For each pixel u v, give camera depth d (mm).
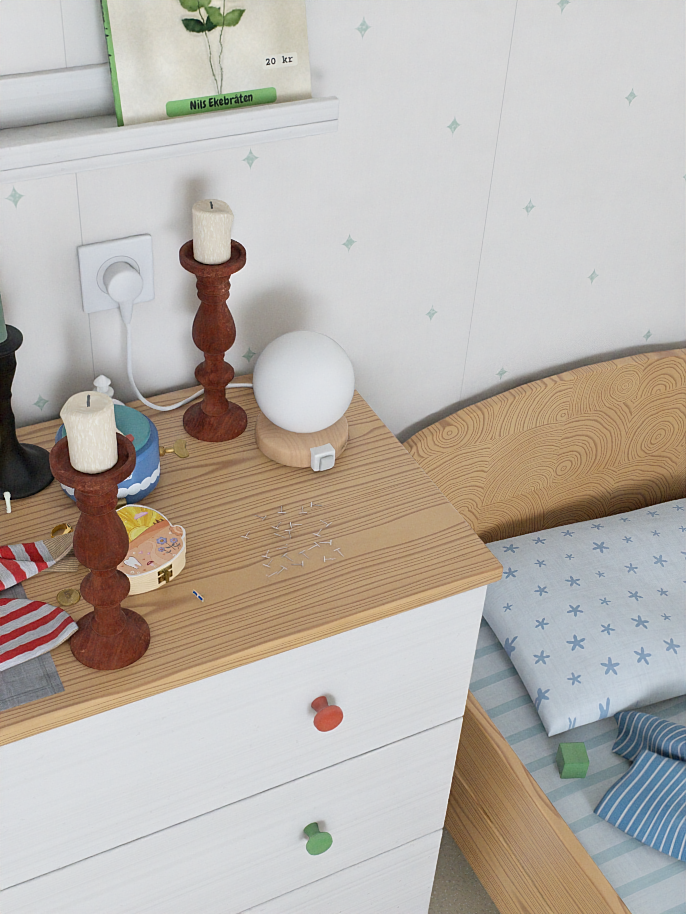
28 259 1308
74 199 1290
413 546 1289
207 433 1405
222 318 1330
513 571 1773
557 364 1802
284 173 1390
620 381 1818
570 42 1464
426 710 1383
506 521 1895
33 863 1219
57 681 1119
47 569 1230
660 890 1476
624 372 1809
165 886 1354
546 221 1621
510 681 1720
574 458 1879
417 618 1270
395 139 1432
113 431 998
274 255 1452
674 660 1665
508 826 1544
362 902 1589
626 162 1623
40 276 1326
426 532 1307
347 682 1281
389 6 1325
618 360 1809
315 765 1347
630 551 1810
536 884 1512
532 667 1663
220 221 1254
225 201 1376
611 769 1614
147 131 1171
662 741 1560
